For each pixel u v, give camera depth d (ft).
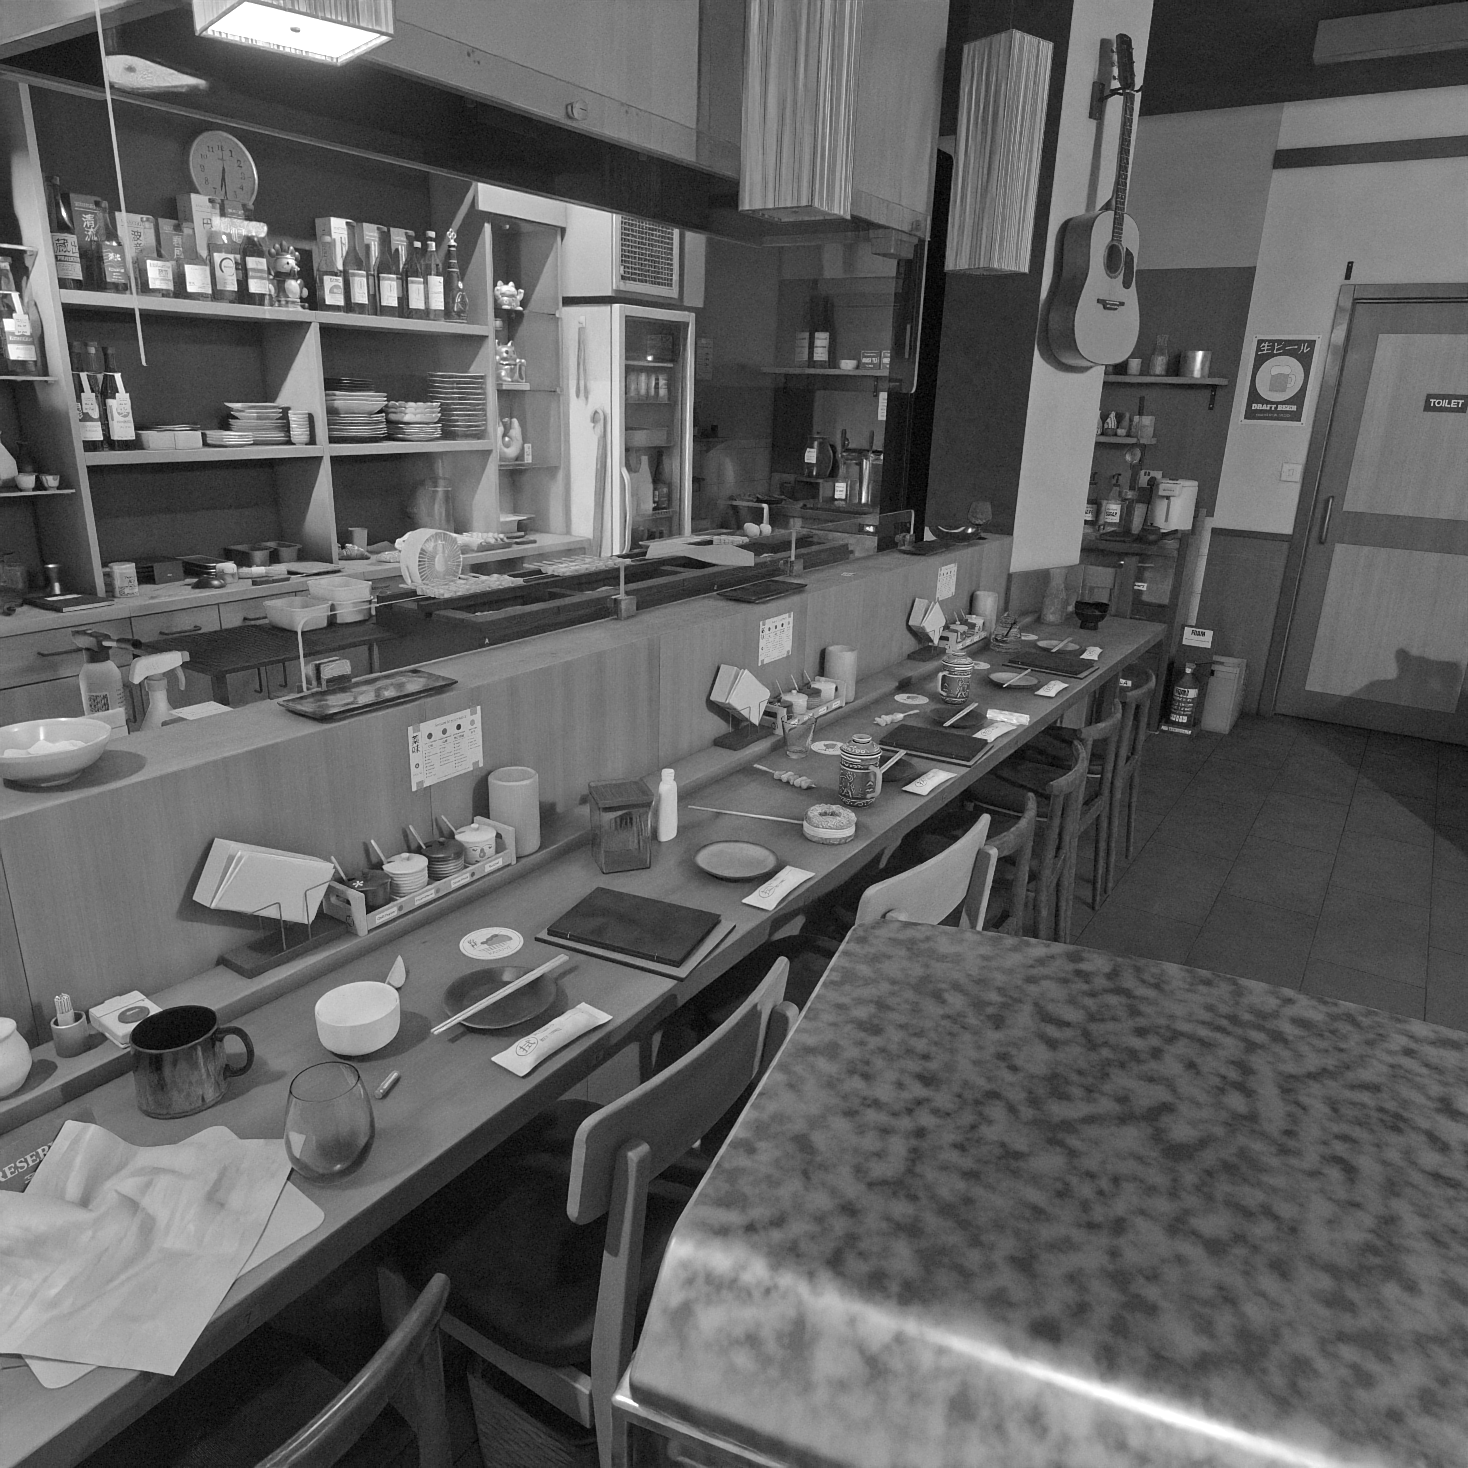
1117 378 17.486
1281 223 16.271
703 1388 2.330
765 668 8.404
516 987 4.726
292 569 12.013
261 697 11.611
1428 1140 2.903
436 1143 3.859
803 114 6.918
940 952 3.801
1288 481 17.074
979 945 3.858
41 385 10.027
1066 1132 2.888
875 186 9.639
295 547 12.597
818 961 7.018
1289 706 18.121
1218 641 18.255
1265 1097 3.062
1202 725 17.263
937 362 13.068
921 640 11.003
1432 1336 2.285
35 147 9.216
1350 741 16.937
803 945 7.216
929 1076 3.107
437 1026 4.418
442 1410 3.498
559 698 6.393
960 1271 2.417
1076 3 11.072
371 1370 3.149
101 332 10.884
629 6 6.626
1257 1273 2.438
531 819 5.953
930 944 3.854
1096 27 11.348
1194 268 17.074
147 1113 3.933
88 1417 2.830
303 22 4.127
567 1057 4.377
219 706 6.005
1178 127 16.716
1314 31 12.827
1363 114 15.387
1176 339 17.471
